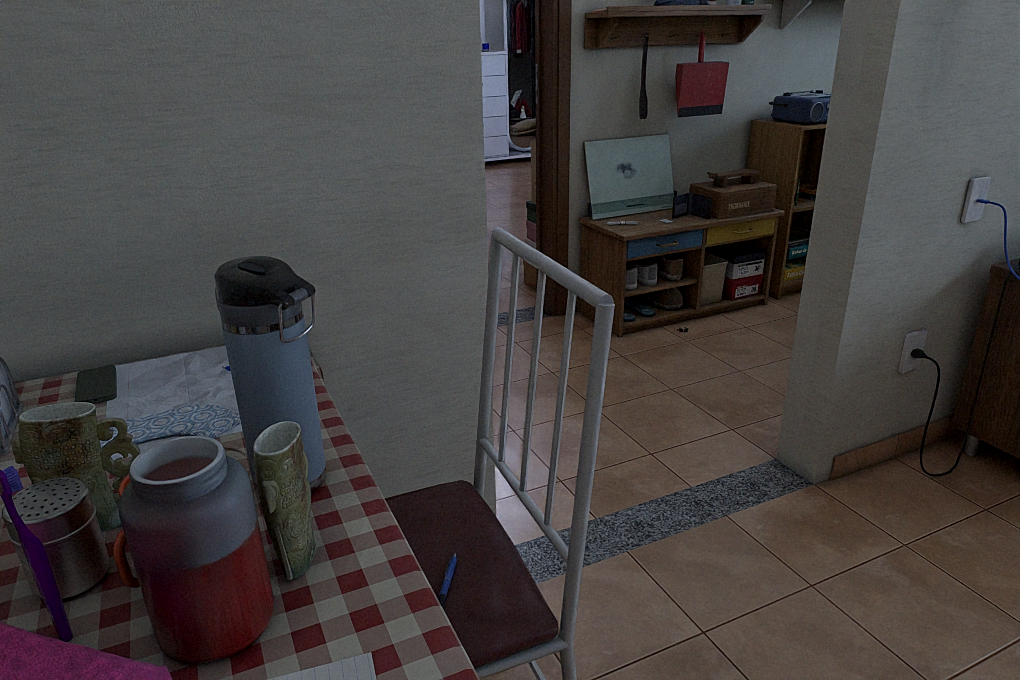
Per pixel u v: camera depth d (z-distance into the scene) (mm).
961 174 1841
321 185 1170
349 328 1281
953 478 2063
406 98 1177
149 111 1029
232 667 571
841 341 1876
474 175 1276
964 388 2107
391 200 1229
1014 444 2001
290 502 621
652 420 2411
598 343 845
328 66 1109
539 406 2519
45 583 569
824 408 1966
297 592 647
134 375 1068
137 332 1131
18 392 1026
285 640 596
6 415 932
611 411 2474
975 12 1654
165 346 1157
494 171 6597
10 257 1021
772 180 3303
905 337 1989
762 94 3345
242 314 677
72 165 1013
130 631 608
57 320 1076
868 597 1649
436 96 1197
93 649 547
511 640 962
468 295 1358
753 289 3314
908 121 1689
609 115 3045
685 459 2192
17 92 956
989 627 1556
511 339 1108
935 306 1997
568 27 2815
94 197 1039
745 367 2760
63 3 942
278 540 629
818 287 1906
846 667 1472
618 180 3117
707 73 3058
